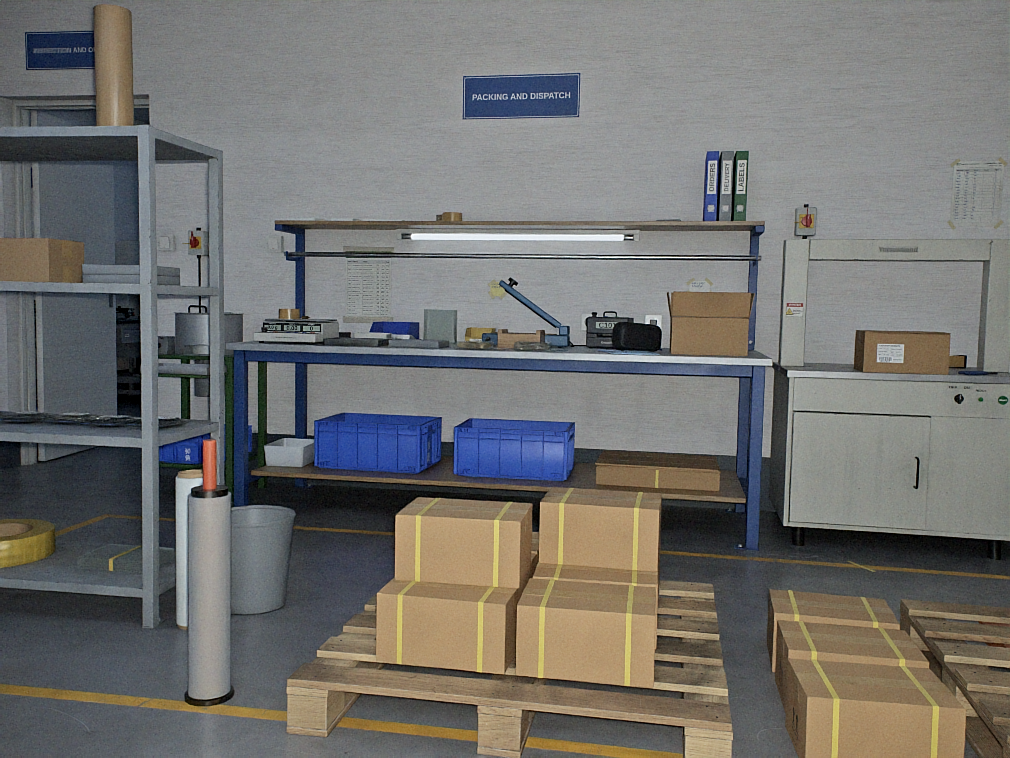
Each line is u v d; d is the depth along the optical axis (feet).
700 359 12.535
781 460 13.262
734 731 7.238
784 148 14.662
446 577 7.619
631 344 12.950
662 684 7.080
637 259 14.599
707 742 6.453
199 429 10.010
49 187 18.246
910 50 14.227
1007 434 12.223
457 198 15.704
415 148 15.779
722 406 15.122
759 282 14.876
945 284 14.365
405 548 7.661
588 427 15.561
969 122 14.145
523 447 13.903
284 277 16.390
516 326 15.669
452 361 13.306
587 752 6.844
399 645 7.330
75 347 19.272
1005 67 14.004
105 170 20.278
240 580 9.612
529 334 13.972
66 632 9.117
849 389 12.548
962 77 14.120
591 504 8.183
